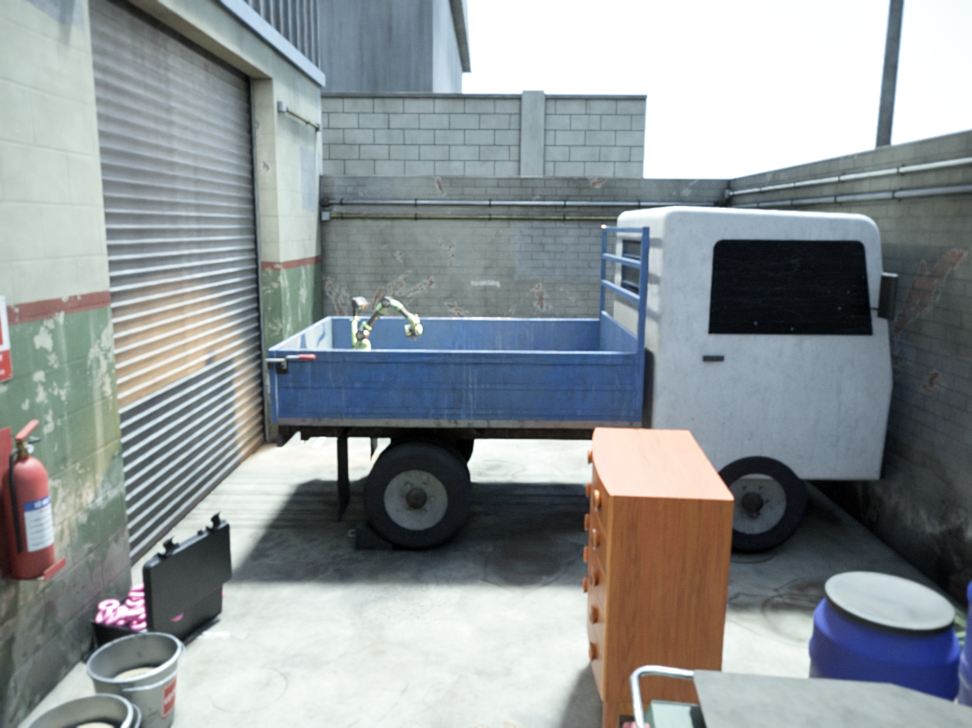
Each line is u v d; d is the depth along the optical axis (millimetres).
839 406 3866
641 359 3815
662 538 2195
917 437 3866
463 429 4218
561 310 7197
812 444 3902
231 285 5270
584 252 7100
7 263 2513
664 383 3855
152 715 2505
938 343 3693
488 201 7004
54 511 2799
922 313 3833
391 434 4228
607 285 4840
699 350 3824
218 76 4982
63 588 2863
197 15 4100
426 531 4002
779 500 3977
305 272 6530
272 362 3838
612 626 2256
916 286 3889
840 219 3705
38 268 2685
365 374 3844
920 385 3844
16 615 2580
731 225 3714
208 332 4824
